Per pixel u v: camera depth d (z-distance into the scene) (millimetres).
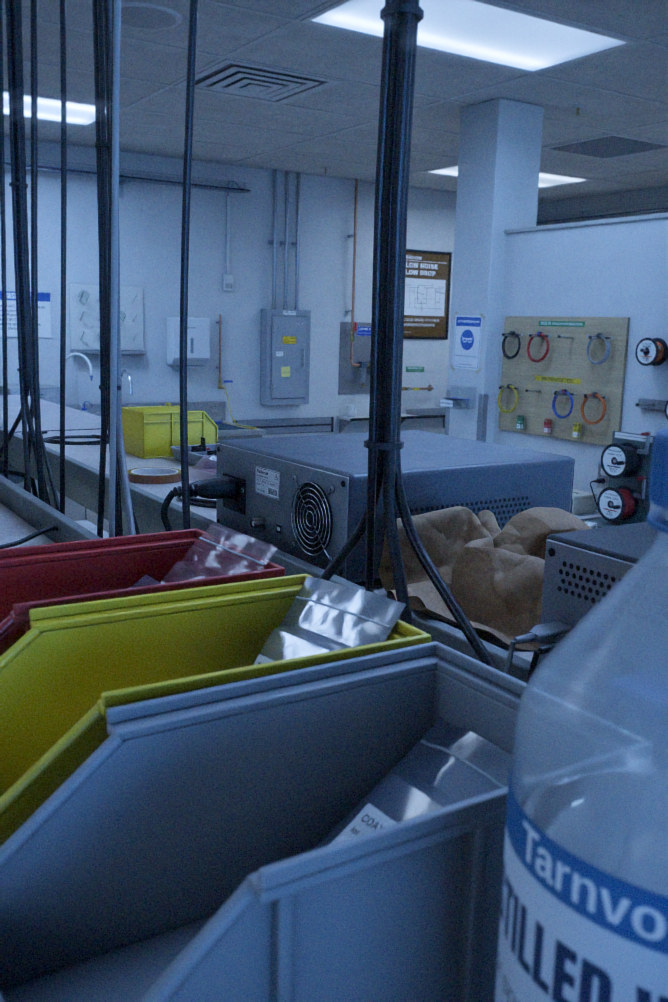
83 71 4268
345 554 610
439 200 7735
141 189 6387
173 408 1636
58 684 424
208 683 347
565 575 567
